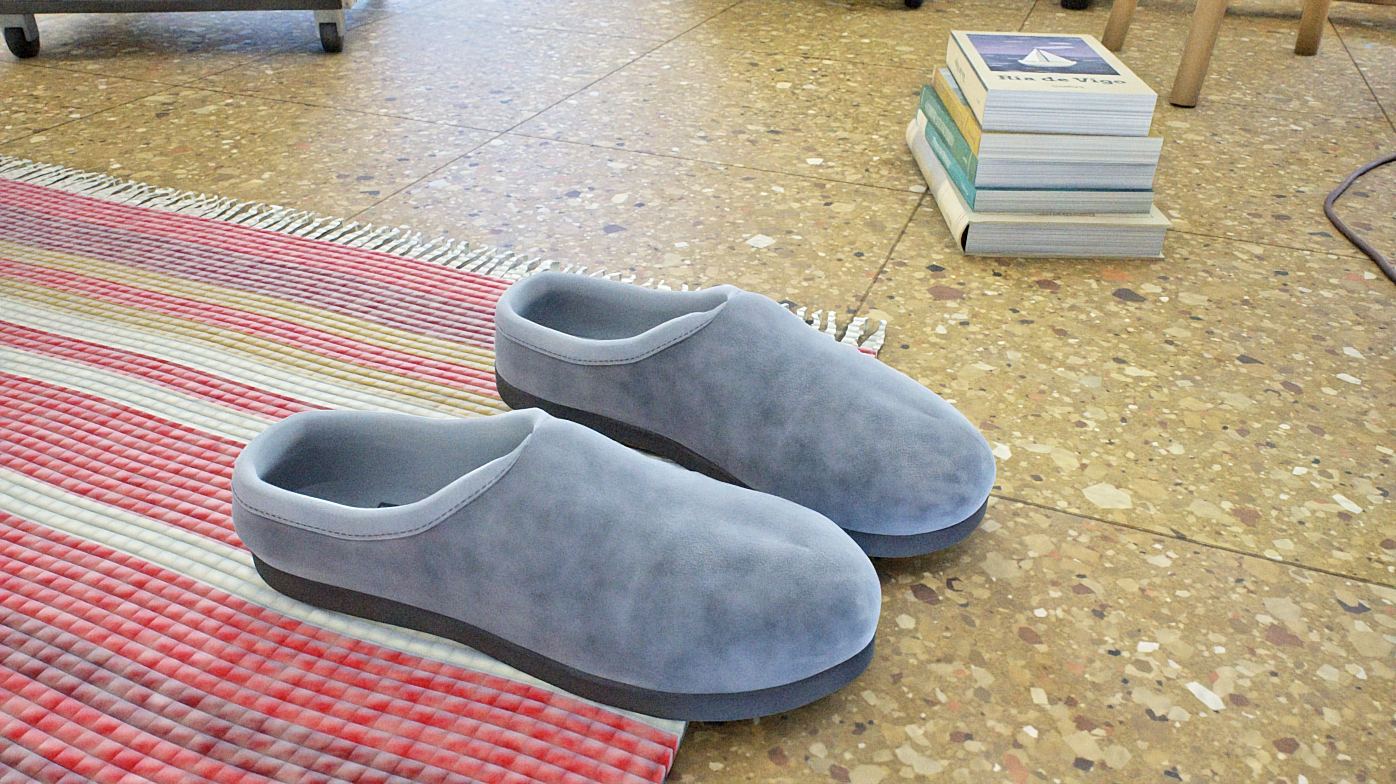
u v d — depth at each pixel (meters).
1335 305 0.702
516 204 0.838
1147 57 1.281
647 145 0.968
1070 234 0.756
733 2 1.527
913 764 0.378
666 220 0.814
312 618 0.431
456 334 0.641
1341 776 0.376
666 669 0.372
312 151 0.942
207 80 1.138
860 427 0.457
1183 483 0.527
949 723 0.395
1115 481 0.528
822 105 1.085
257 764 0.368
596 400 0.525
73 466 0.519
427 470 0.469
